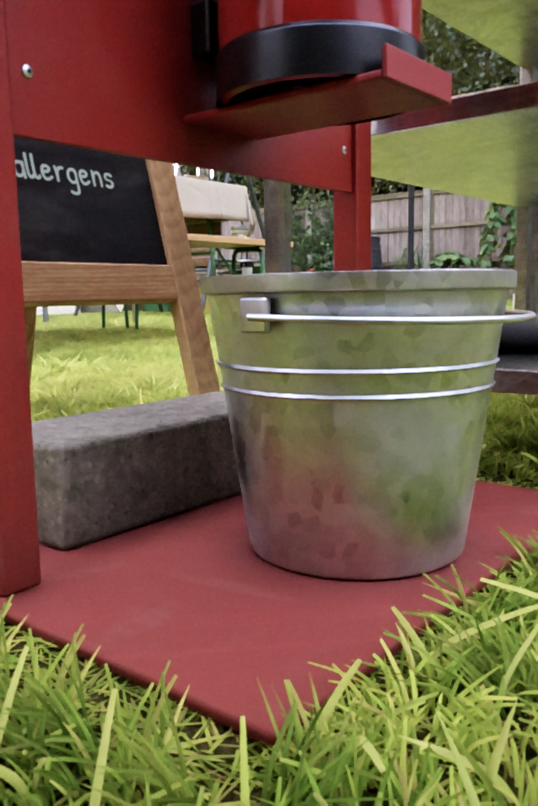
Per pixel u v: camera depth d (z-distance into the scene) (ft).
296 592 1.564
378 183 36.268
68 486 1.825
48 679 1.273
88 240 3.065
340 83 1.578
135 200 3.303
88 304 3.026
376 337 1.463
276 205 2.929
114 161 3.251
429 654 1.164
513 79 33.158
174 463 2.100
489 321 1.452
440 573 1.655
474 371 1.573
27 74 1.534
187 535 1.950
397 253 34.334
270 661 1.272
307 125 1.927
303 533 1.619
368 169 2.530
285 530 1.647
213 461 2.225
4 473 1.541
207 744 1.085
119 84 1.723
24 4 1.524
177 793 0.906
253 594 1.558
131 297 3.149
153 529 2.006
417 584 1.595
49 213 2.943
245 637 1.363
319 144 2.337
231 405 1.716
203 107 1.936
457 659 1.184
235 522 2.054
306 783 0.918
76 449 1.837
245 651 1.310
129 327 14.102
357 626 1.400
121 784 0.896
